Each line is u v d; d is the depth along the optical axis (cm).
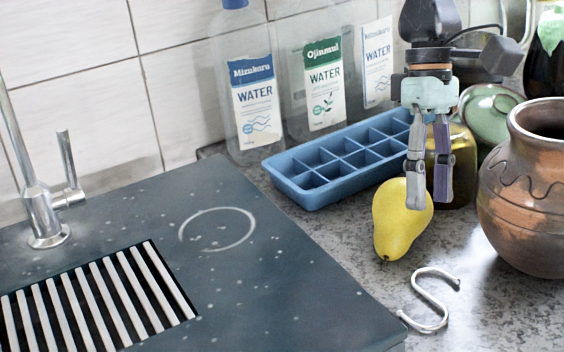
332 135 86.6
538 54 88.1
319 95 88.2
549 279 61.6
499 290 61.0
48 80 80.9
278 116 87.2
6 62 77.6
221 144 95.8
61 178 86.4
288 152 83.6
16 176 83.3
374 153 82.1
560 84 87.8
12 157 82.2
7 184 83.1
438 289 62.1
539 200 54.9
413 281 62.6
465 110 78.2
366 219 74.1
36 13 77.1
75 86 82.7
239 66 81.8
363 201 77.6
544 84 88.7
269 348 46.2
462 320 58.1
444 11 55.4
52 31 78.8
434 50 55.5
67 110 83.4
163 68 87.7
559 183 54.6
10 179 83.1
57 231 61.5
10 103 55.7
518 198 56.1
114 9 81.5
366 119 89.9
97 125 86.1
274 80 84.8
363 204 77.0
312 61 85.5
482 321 57.7
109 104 85.9
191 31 87.7
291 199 79.8
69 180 60.9
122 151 89.3
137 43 84.7
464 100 78.9
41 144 83.4
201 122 93.7
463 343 55.6
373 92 94.2
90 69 83.0
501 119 75.8
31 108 81.0
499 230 58.5
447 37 56.0
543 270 58.3
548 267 57.6
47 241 60.9
